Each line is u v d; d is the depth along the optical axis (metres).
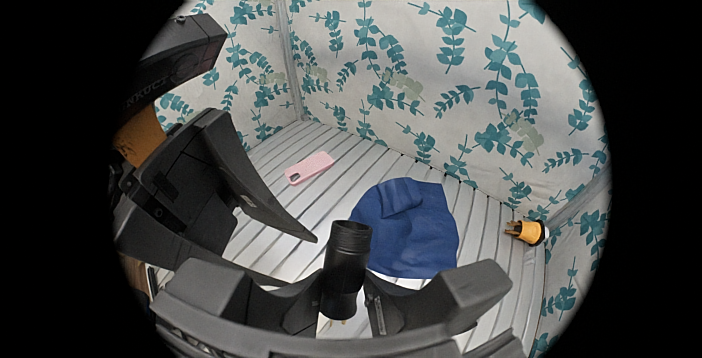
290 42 0.439
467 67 0.246
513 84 0.203
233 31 0.275
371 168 0.499
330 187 0.452
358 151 0.536
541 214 0.300
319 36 0.377
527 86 0.183
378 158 0.517
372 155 0.521
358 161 0.503
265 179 0.459
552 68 0.121
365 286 0.108
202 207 0.075
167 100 0.222
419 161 0.503
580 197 0.173
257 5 0.268
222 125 0.067
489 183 0.385
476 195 0.409
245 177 0.087
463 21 0.180
